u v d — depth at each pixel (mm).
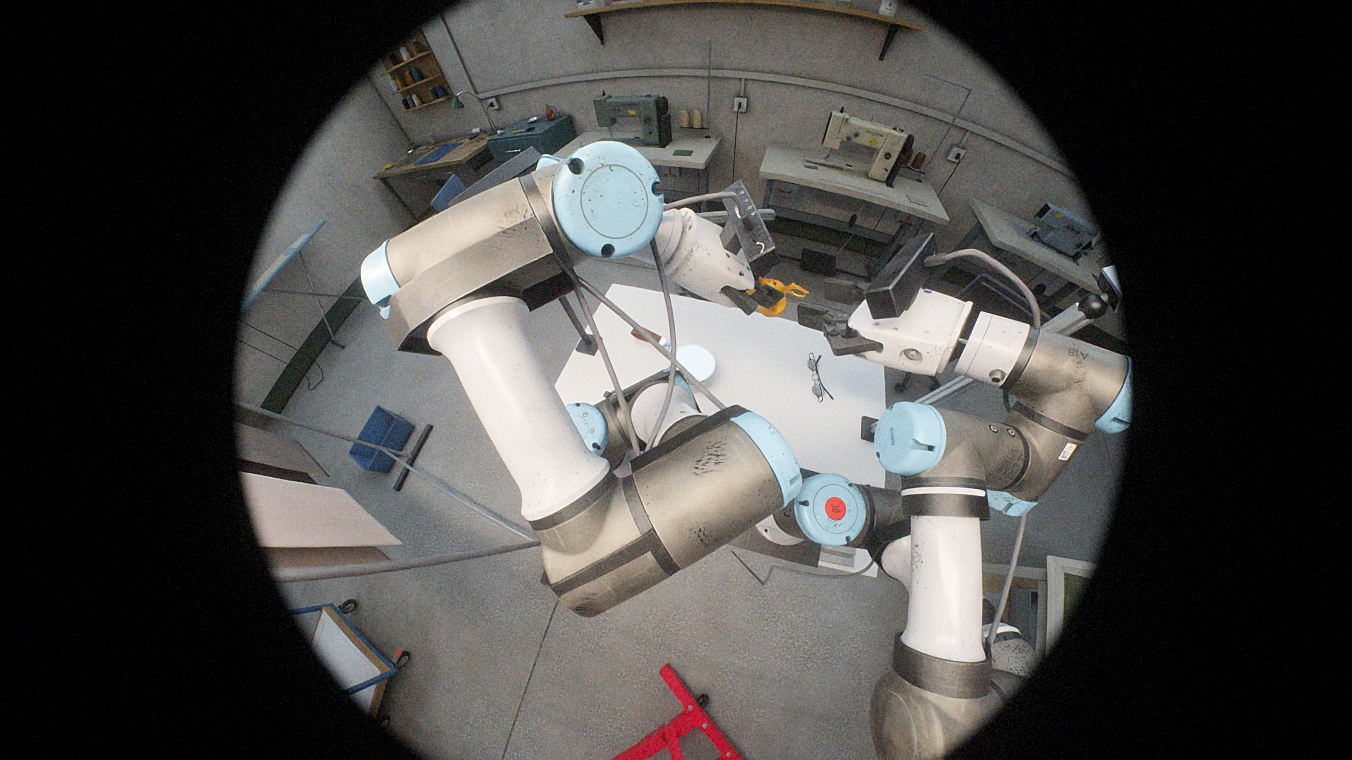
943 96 1015
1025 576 589
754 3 917
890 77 1056
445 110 1810
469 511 1357
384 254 106
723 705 949
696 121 1515
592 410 356
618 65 1403
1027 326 157
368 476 1443
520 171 320
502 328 135
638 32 1203
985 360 177
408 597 1136
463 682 968
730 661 1036
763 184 1942
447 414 1628
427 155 1878
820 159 1455
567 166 109
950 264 1605
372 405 1686
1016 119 909
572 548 135
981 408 1495
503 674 1002
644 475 165
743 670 1015
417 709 877
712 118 1607
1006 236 1146
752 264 246
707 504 146
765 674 1001
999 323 169
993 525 1181
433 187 2615
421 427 1592
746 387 638
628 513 146
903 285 192
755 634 1083
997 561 1095
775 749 842
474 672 995
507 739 859
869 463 548
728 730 896
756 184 1960
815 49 1075
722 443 165
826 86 1215
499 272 122
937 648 118
